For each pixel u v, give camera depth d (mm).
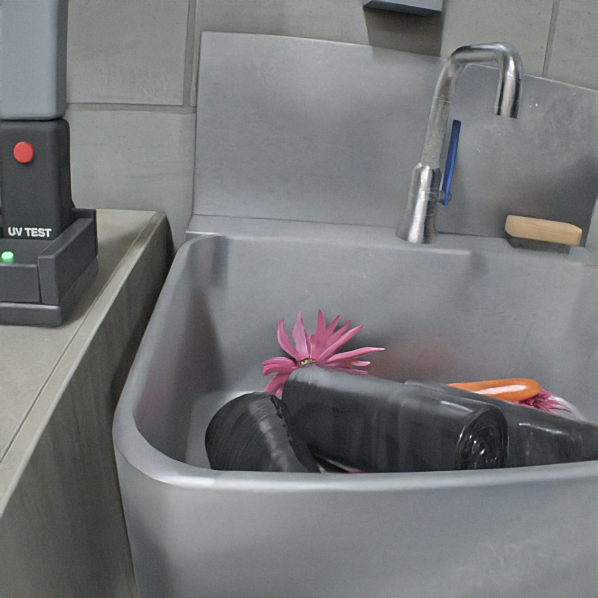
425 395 385
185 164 554
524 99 546
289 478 213
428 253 538
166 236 586
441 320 574
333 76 519
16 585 178
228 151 542
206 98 516
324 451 439
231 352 564
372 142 553
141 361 284
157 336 315
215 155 542
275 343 565
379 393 408
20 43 275
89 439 298
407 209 557
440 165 571
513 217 579
